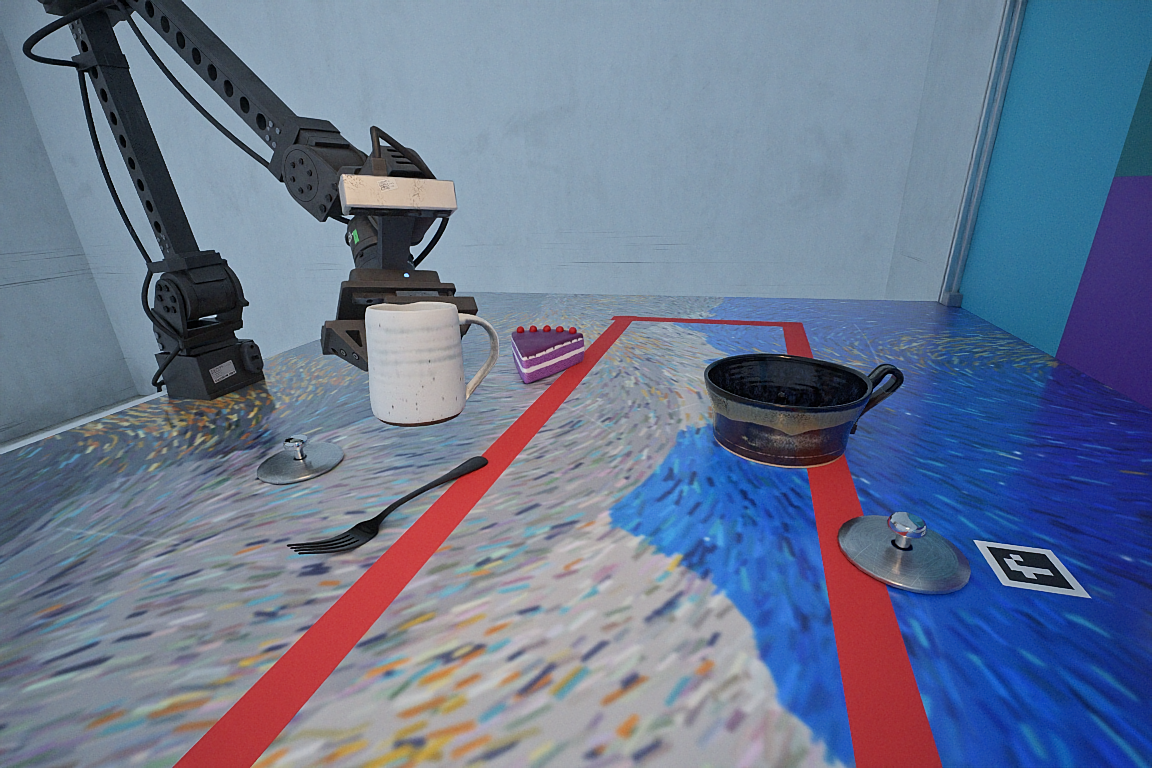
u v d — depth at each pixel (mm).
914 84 1577
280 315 2698
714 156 1817
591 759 240
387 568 372
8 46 2575
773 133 1738
